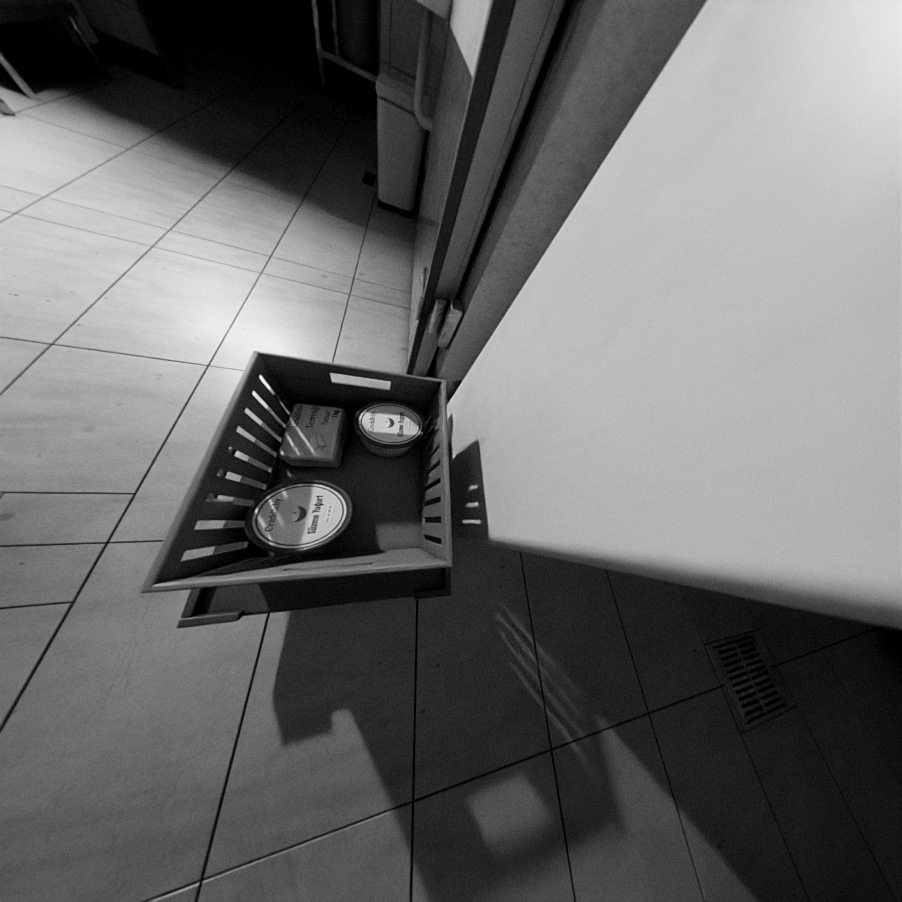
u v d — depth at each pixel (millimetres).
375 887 363
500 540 346
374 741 429
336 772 401
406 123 1023
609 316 206
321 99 1770
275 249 918
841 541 94
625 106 248
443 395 393
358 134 1683
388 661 483
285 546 310
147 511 475
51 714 347
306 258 946
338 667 458
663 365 162
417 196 1301
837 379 99
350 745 419
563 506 235
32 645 368
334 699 438
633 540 169
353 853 371
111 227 741
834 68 107
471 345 586
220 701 398
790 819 575
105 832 320
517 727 498
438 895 377
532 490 283
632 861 460
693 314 148
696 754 576
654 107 186
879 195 94
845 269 99
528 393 312
